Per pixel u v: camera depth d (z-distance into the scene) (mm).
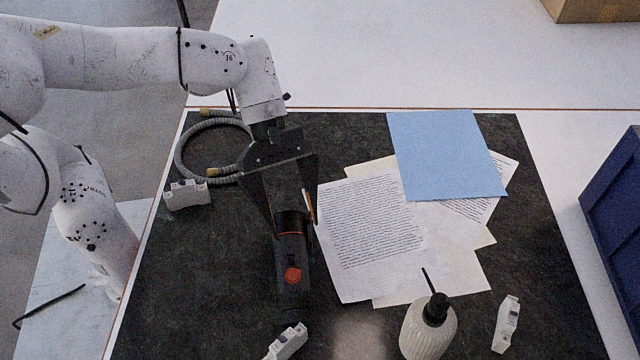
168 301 781
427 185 947
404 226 881
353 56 1249
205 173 970
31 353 884
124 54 568
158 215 898
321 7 1416
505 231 876
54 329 915
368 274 814
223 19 1369
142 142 2216
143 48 566
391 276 812
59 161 779
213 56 601
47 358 878
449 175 965
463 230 875
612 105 1120
